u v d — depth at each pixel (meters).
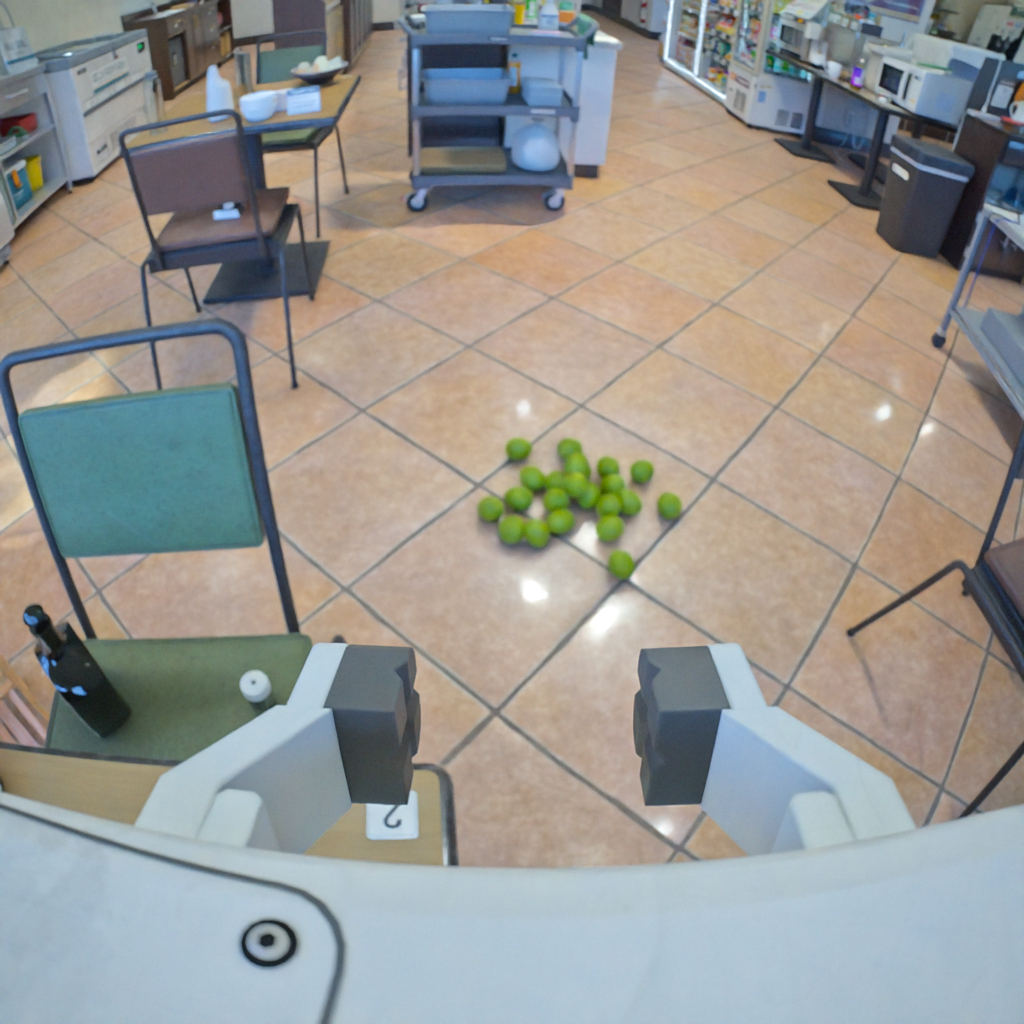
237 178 1.590
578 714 1.357
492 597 1.546
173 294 2.458
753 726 0.079
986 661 1.441
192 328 0.688
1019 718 1.320
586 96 3.039
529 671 1.421
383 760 0.088
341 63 2.195
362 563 1.596
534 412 1.994
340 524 1.674
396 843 0.493
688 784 0.089
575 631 1.495
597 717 1.353
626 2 8.905
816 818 0.063
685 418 2.010
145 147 1.763
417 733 0.102
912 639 1.489
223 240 1.790
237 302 2.399
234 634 1.443
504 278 2.545
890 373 2.284
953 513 1.799
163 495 0.789
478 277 2.543
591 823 1.200
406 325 2.293
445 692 1.380
